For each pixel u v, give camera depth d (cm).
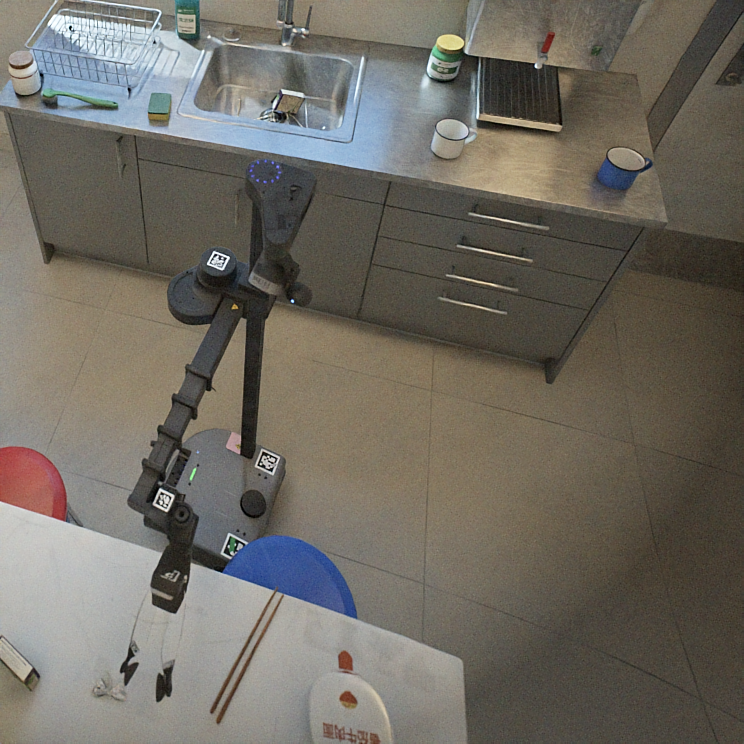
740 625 214.2
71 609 153.4
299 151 215.7
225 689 143.3
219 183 238.1
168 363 270.2
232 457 229.7
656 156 250.1
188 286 171.6
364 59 243.4
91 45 257.1
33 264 304.5
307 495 236.5
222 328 163.1
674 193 258.2
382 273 245.0
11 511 167.0
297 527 230.2
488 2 201.5
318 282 258.6
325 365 266.9
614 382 258.6
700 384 257.6
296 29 246.5
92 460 247.3
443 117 222.8
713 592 218.3
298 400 258.2
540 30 202.8
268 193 138.8
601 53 202.4
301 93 248.9
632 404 253.2
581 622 212.4
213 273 165.7
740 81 221.7
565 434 246.8
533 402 254.6
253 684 143.6
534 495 234.2
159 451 145.6
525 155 210.4
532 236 214.1
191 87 238.1
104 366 270.7
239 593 153.8
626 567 221.1
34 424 257.0
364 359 267.9
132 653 140.0
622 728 199.7
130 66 247.8
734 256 269.5
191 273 174.0
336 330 276.5
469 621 212.4
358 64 242.0
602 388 257.3
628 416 250.4
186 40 256.4
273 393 260.4
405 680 143.4
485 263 227.4
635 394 255.5
